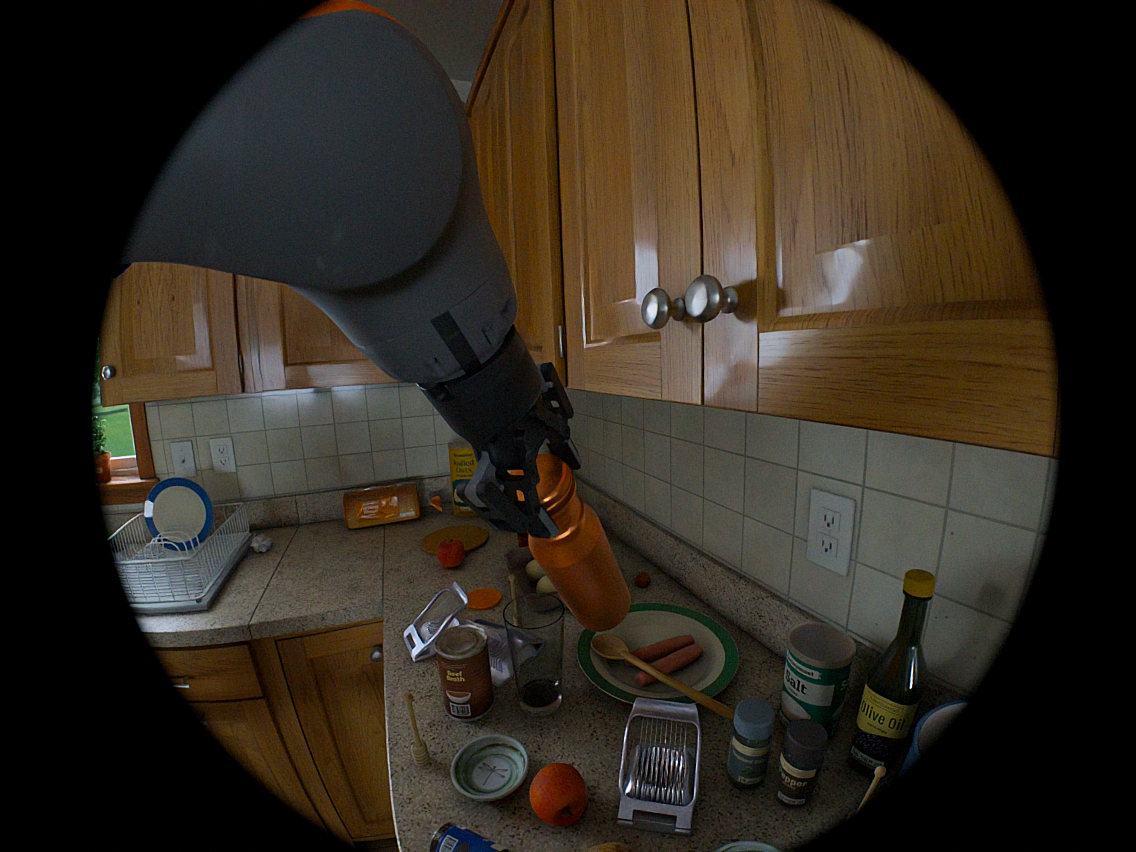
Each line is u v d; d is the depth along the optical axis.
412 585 0.949
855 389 0.226
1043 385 0.140
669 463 0.936
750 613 0.723
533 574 0.937
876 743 0.405
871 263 0.213
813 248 0.243
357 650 0.921
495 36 0.817
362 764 0.939
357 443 1.390
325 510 1.357
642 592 0.894
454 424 0.275
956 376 0.177
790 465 0.641
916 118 0.172
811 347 0.250
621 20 0.392
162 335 0.885
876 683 0.412
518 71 0.698
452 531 1.235
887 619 0.503
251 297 0.979
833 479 0.573
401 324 0.205
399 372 0.237
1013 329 0.151
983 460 0.394
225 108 0.103
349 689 0.914
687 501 0.889
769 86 0.257
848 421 0.232
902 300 0.203
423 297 0.200
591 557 0.403
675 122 0.340
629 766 0.470
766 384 0.285
